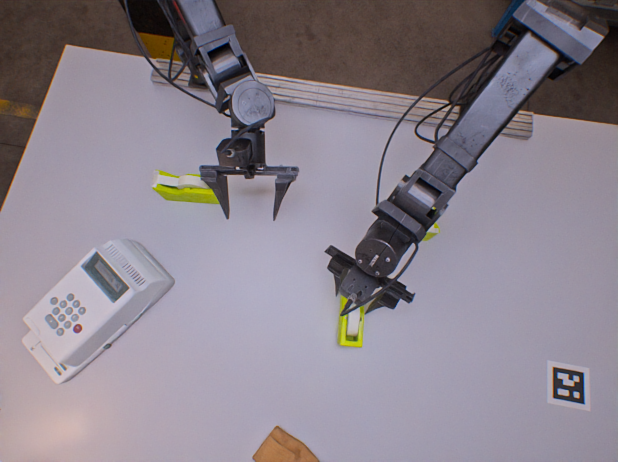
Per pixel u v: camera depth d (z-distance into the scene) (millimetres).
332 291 721
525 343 695
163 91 835
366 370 684
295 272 730
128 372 686
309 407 669
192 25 490
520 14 367
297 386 678
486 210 760
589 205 762
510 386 676
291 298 718
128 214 762
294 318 708
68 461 650
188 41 664
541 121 810
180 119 817
